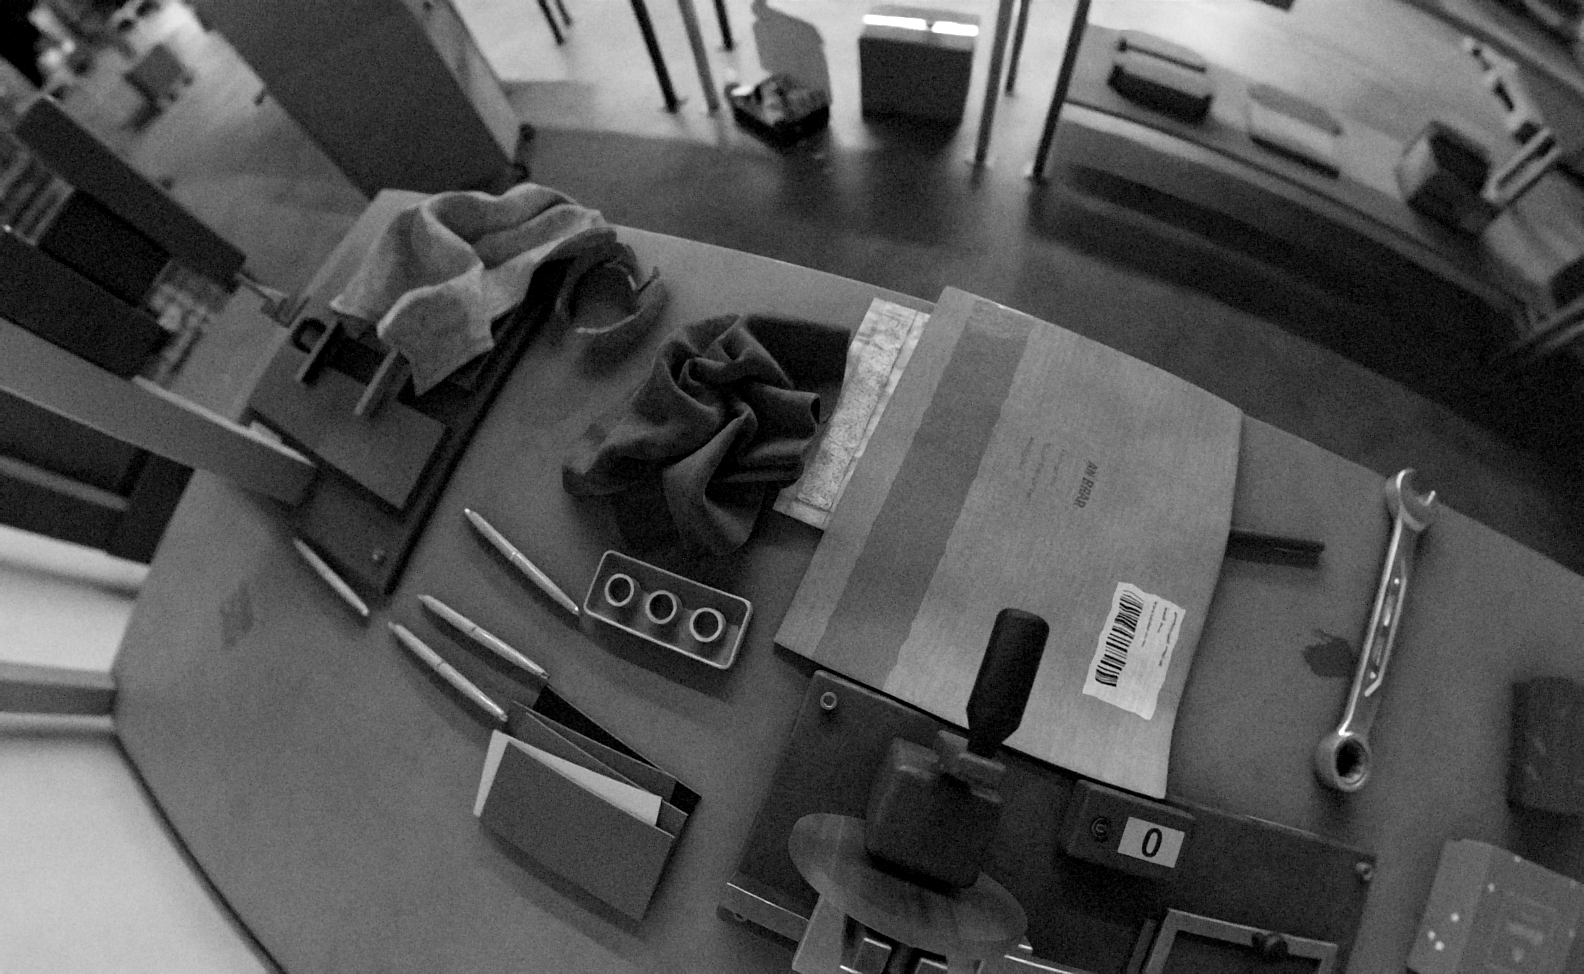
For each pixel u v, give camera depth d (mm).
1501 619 280
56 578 426
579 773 292
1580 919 190
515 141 1779
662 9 2235
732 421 332
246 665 332
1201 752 281
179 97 3445
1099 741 277
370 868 278
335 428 382
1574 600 274
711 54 2015
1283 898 229
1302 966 210
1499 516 1134
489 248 418
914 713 286
